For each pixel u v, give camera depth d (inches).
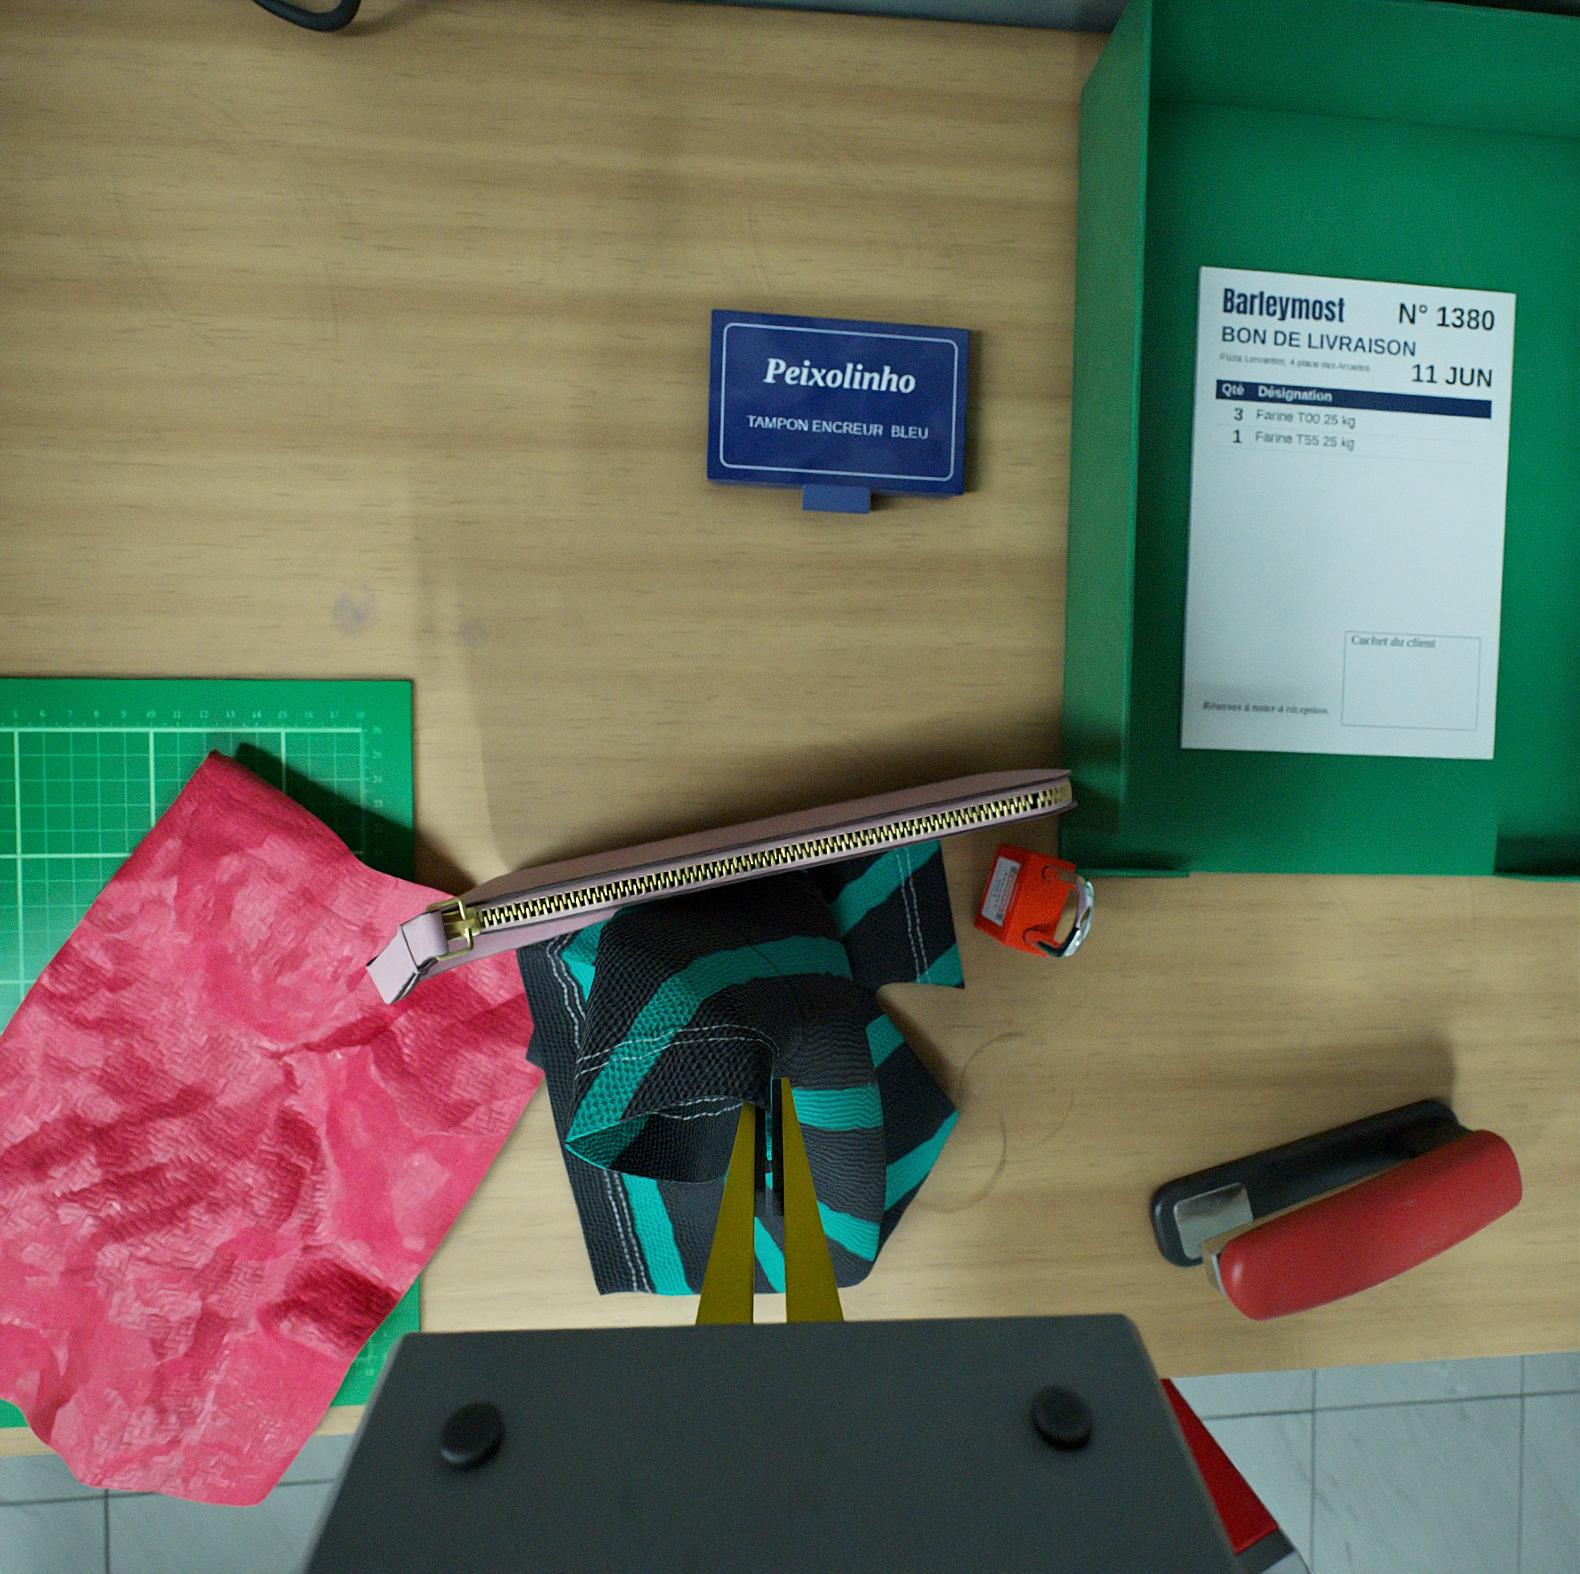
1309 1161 16.45
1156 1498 3.48
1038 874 14.38
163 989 14.66
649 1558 3.28
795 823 12.09
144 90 14.51
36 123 14.37
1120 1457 3.63
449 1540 3.33
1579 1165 17.29
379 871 15.02
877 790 15.87
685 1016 8.46
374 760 14.97
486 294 15.07
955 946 15.93
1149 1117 16.48
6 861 14.49
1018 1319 4.21
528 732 15.30
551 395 15.20
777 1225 14.08
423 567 15.08
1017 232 15.87
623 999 8.96
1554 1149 17.24
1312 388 16.22
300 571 14.90
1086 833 16.12
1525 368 16.68
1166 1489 3.51
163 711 14.65
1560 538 16.82
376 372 14.94
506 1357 4.01
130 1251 13.93
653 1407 3.81
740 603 15.58
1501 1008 17.07
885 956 15.78
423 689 15.12
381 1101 14.75
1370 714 16.47
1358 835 16.59
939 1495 3.49
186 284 14.63
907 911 15.77
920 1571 3.25
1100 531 14.66
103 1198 14.09
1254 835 16.41
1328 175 16.24
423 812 15.17
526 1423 3.74
